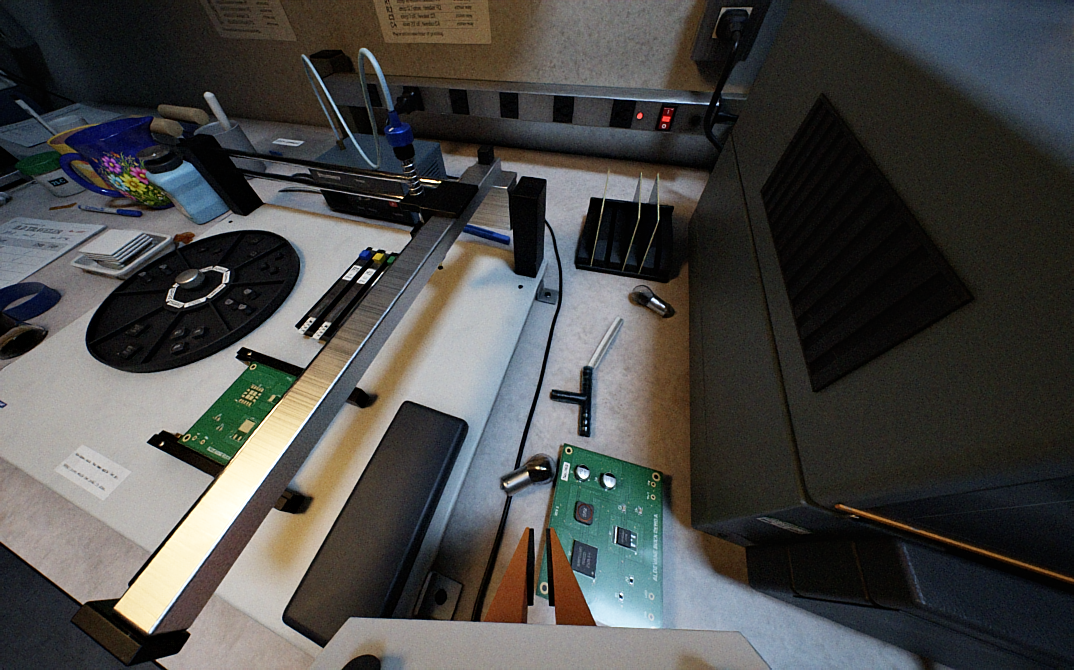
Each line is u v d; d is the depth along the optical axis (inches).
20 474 11.27
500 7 19.39
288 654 8.10
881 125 5.39
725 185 12.59
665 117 17.19
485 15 19.89
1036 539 3.70
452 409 11.25
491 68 22.04
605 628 2.21
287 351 13.19
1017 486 3.14
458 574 8.92
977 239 3.60
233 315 14.14
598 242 15.94
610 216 17.14
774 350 7.00
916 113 4.77
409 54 23.15
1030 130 3.39
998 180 3.54
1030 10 6.08
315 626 7.38
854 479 4.41
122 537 9.90
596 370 12.69
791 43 9.63
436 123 26.49
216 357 13.18
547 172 22.74
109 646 4.18
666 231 16.10
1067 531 3.40
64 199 23.87
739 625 8.01
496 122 24.74
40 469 10.66
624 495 9.41
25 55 37.47
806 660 7.59
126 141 19.09
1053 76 4.02
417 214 18.90
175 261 16.79
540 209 12.71
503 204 12.76
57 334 14.43
